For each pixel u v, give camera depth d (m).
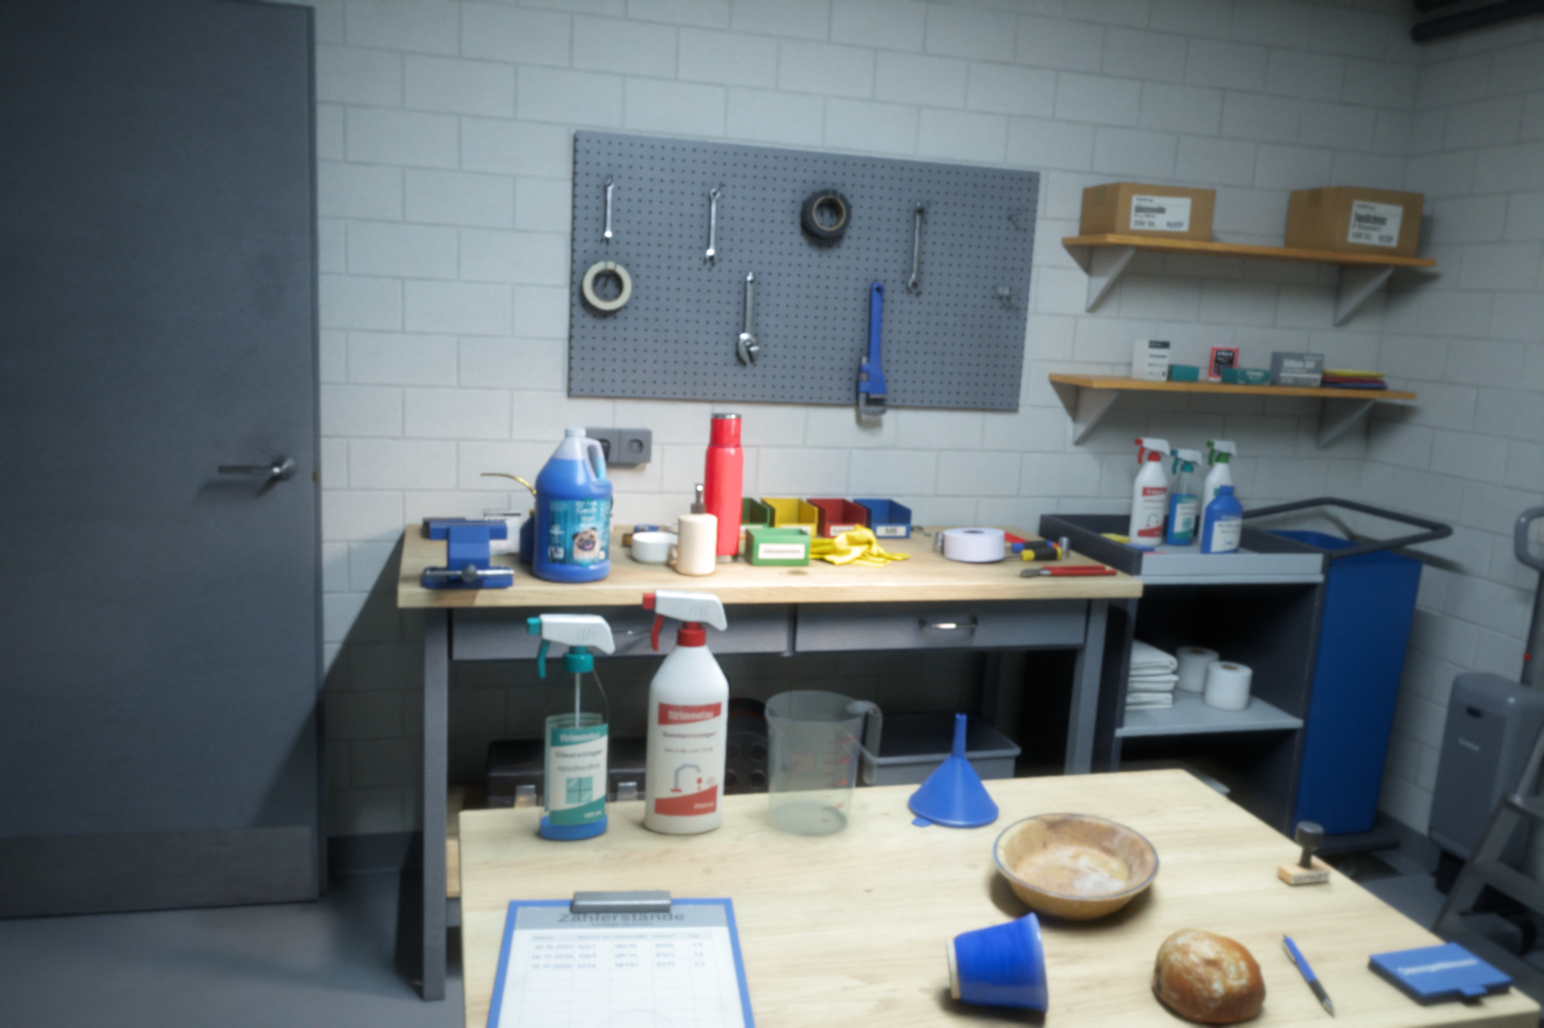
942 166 3.074
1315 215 3.253
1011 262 3.172
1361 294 3.383
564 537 2.371
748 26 2.903
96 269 2.521
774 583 2.492
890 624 2.627
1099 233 3.100
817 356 3.082
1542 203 3.028
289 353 2.635
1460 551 3.268
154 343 2.572
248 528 2.685
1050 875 1.356
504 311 2.879
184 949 2.657
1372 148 3.419
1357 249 3.207
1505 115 3.135
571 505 2.359
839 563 2.696
